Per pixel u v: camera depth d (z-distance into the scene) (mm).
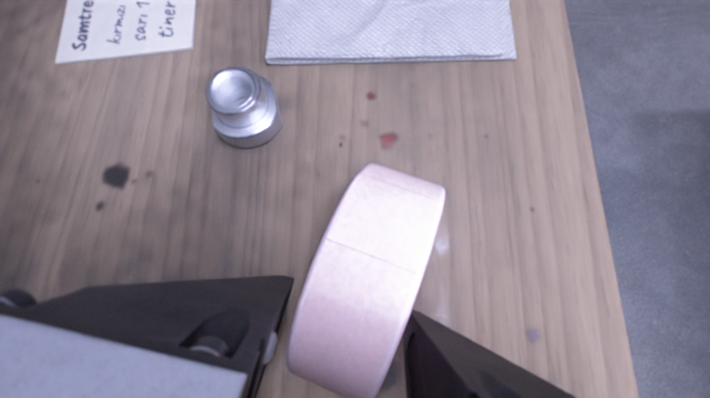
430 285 145
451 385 68
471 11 178
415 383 88
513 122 164
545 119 163
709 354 922
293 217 157
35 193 168
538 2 182
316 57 175
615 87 1162
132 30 192
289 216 157
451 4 180
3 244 161
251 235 155
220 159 167
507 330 138
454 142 162
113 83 184
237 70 154
